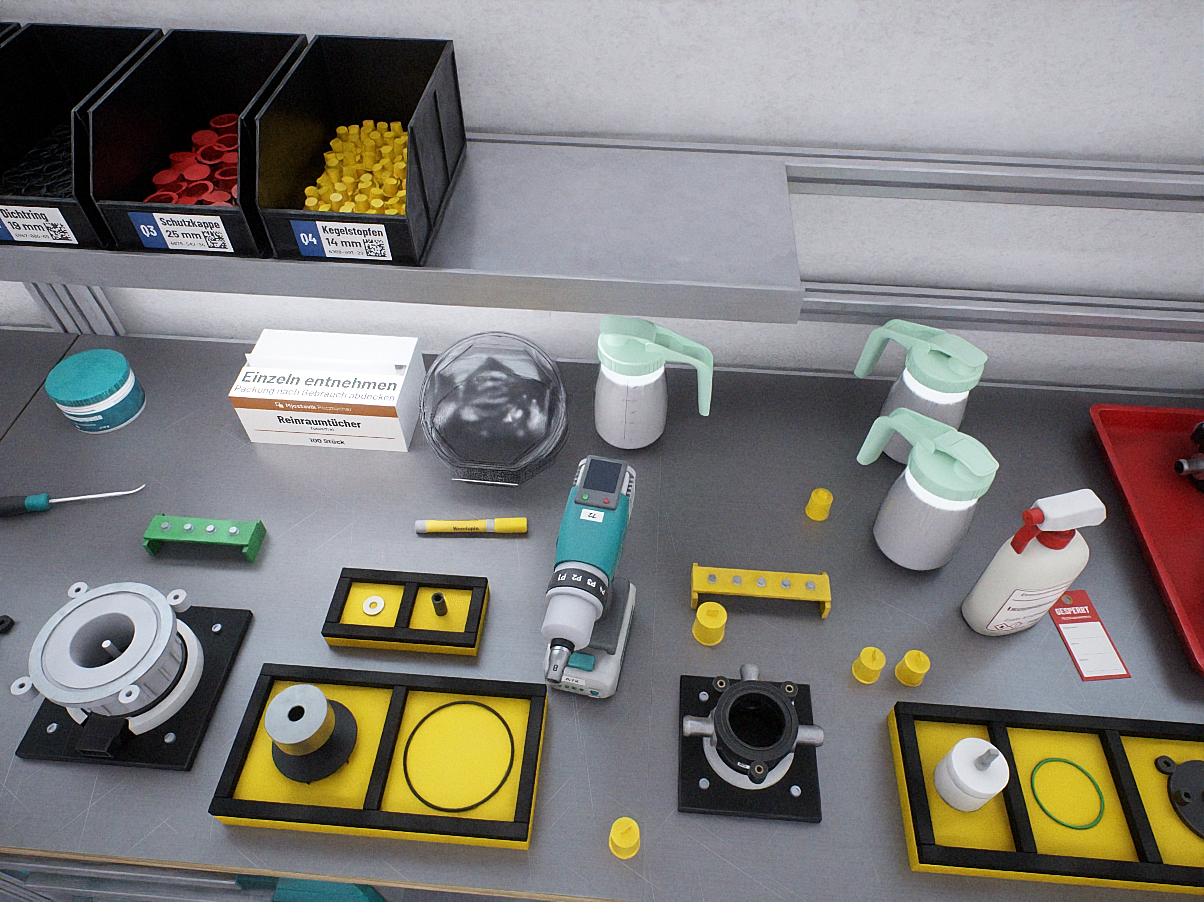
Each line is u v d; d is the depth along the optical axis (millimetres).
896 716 820
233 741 829
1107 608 937
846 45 894
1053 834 752
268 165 757
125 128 788
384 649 897
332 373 1053
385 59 863
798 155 951
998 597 857
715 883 747
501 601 937
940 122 952
